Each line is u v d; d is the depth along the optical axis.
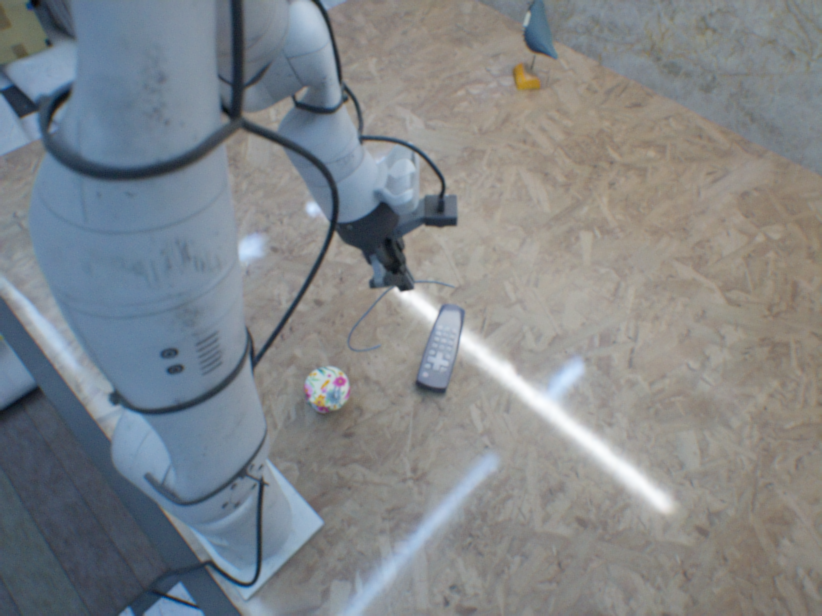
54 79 2.303
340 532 0.686
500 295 0.908
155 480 0.396
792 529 0.715
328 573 0.659
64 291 0.245
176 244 0.236
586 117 1.193
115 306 0.248
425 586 0.656
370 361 0.826
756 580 0.678
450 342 0.826
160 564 1.356
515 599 0.653
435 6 1.433
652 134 1.171
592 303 0.908
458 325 0.845
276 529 0.606
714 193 1.074
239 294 0.305
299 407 0.779
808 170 1.127
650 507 0.722
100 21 0.162
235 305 0.301
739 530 0.711
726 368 0.849
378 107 1.179
